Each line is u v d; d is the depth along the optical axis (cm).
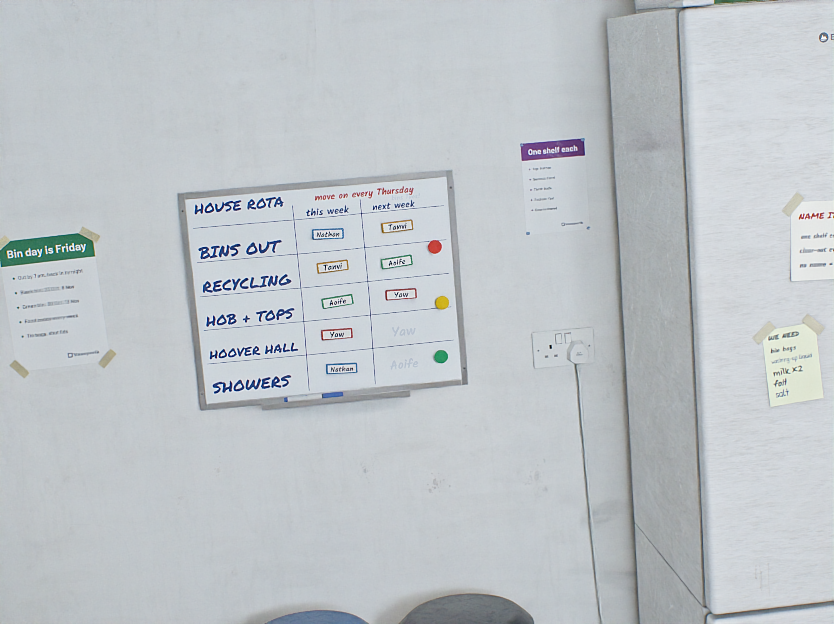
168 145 324.6
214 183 327.0
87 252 326.5
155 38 320.5
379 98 327.7
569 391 343.3
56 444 333.0
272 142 326.8
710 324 273.3
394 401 339.4
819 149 269.9
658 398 309.3
